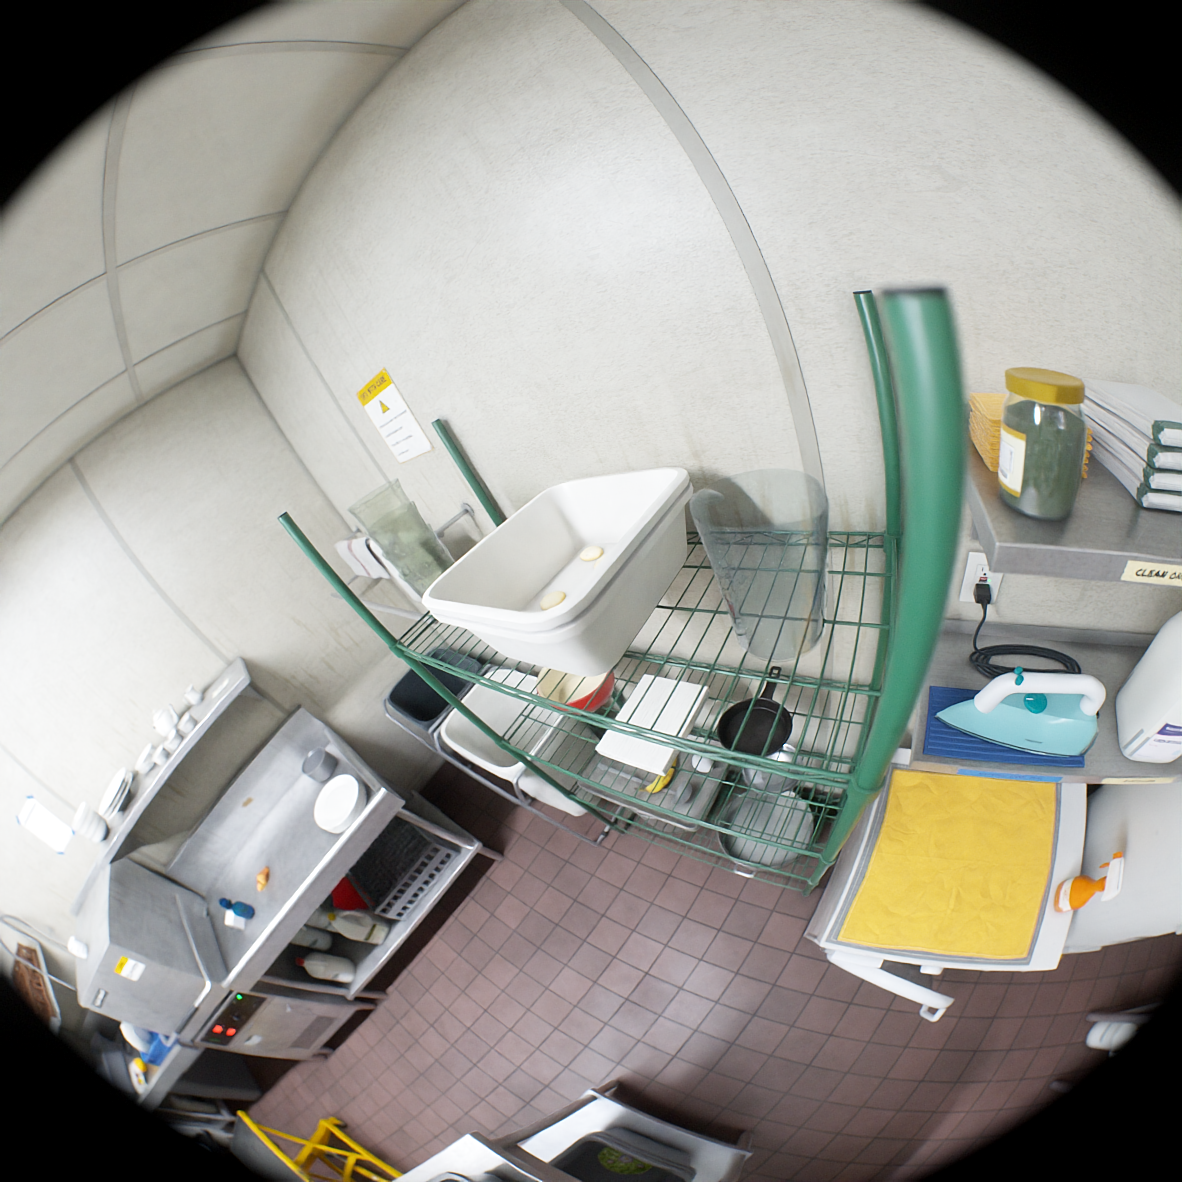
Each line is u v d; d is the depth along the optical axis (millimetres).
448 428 883
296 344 895
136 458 881
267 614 1444
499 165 340
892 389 374
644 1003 916
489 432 831
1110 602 321
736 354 474
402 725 1890
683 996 904
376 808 1150
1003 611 488
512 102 229
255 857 1106
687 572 856
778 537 671
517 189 374
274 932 733
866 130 133
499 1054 763
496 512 1010
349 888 1335
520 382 689
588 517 762
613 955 1144
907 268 262
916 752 457
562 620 403
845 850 990
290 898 839
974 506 275
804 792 1362
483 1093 556
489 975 1150
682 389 558
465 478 944
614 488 688
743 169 254
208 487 1174
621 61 140
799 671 899
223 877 1020
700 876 1348
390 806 1194
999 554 218
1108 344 140
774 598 779
